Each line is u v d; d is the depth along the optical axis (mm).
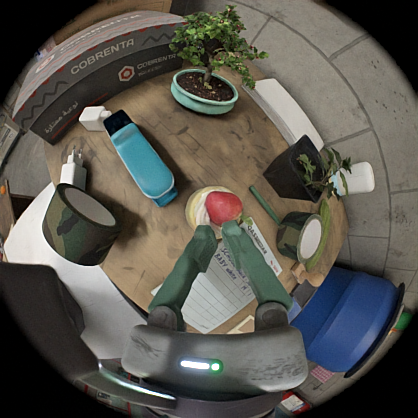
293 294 251
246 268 91
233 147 237
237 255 101
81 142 158
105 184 173
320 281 197
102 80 121
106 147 174
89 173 164
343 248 455
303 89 252
